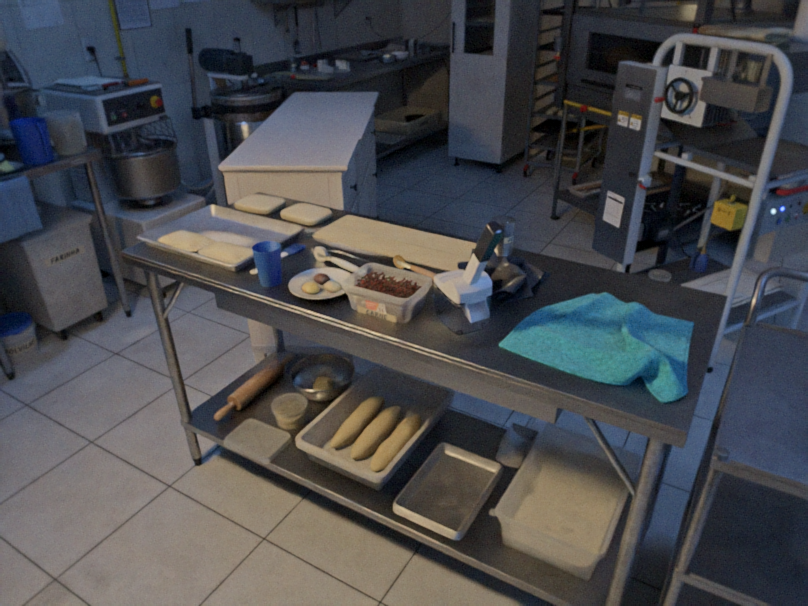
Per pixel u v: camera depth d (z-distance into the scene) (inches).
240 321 124.39
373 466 75.05
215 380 107.22
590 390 48.25
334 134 102.51
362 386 86.70
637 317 56.40
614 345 53.43
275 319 68.13
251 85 152.16
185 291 135.57
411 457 78.51
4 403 101.67
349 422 80.96
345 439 79.40
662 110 102.17
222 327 122.42
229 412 86.33
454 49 191.59
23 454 91.16
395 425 82.45
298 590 71.62
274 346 104.36
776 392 50.34
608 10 140.85
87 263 116.30
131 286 137.77
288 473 76.42
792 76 83.19
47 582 72.22
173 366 79.86
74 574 73.24
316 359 93.08
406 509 68.43
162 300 75.42
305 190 90.42
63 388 105.27
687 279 120.68
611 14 134.90
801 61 87.71
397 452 76.88
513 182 198.44
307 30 186.62
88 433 95.29
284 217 79.29
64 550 76.24
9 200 95.62
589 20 138.70
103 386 105.76
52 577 72.83
